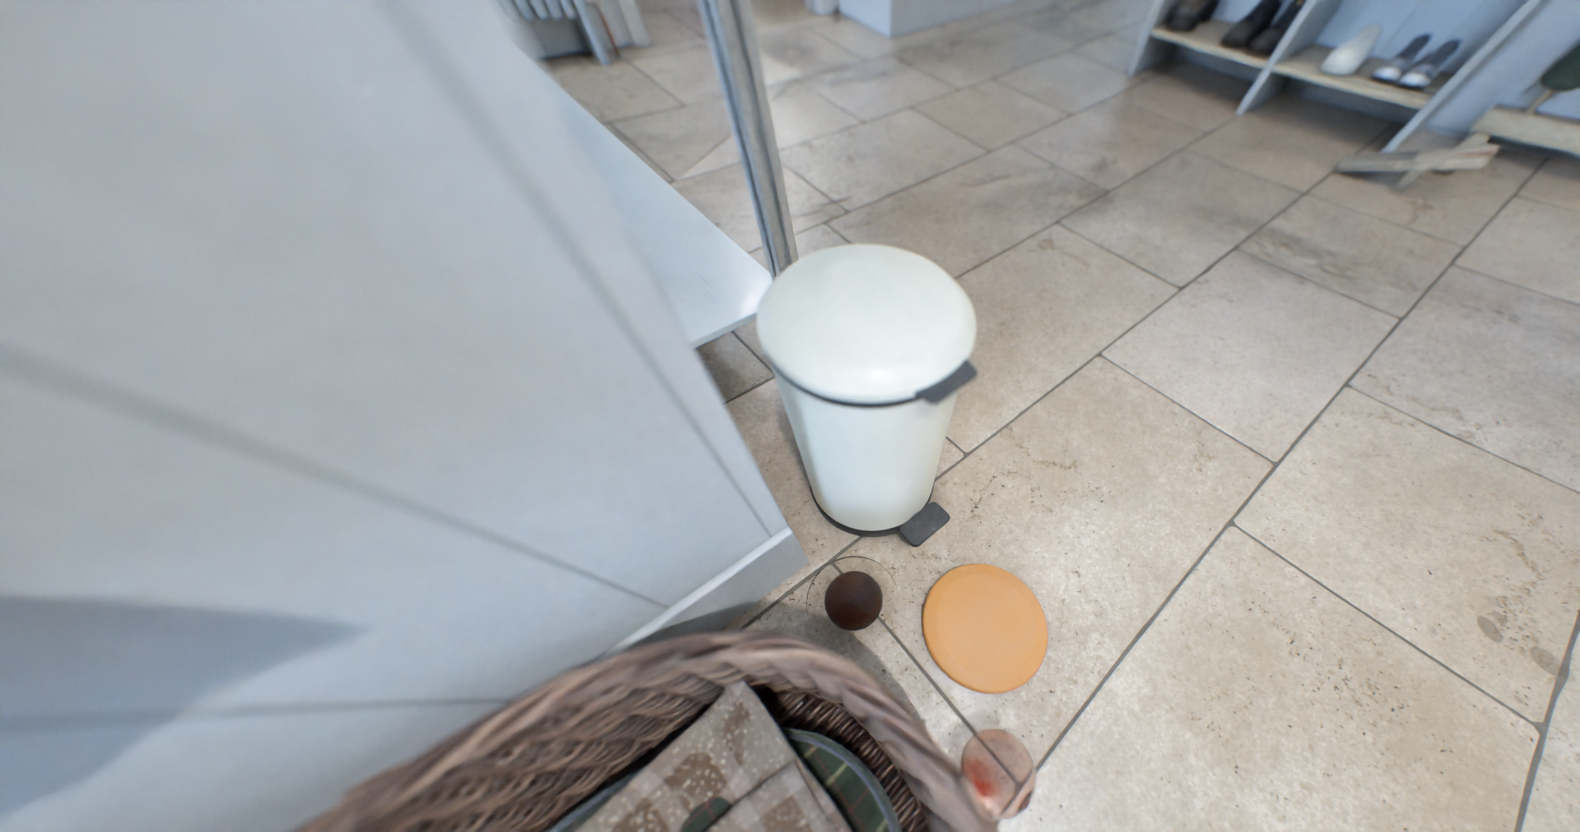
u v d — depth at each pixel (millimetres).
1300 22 1395
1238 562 688
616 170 757
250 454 173
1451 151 1269
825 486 557
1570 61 1266
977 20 2001
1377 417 862
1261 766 546
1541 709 603
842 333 357
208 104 124
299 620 228
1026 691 573
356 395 179
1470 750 572
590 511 298
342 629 245
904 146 1379
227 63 122
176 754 241
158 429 157
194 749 245
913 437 439
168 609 194
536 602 327
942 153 1368
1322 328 997
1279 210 1259
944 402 424
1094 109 1578
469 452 220
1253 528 722
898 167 1309
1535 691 614
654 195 727
